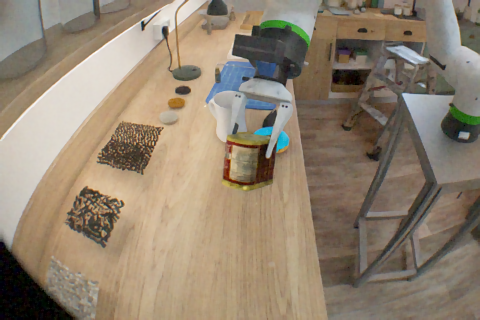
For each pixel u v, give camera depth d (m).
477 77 0.602
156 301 0.196
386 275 0.772
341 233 1.189
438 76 2.598
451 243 0.626
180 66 1.016
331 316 0.635
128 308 0.147
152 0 0.637
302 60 0.475
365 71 2.771
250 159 0.367
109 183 0.437
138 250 0.298
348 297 0.749
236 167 0.361
